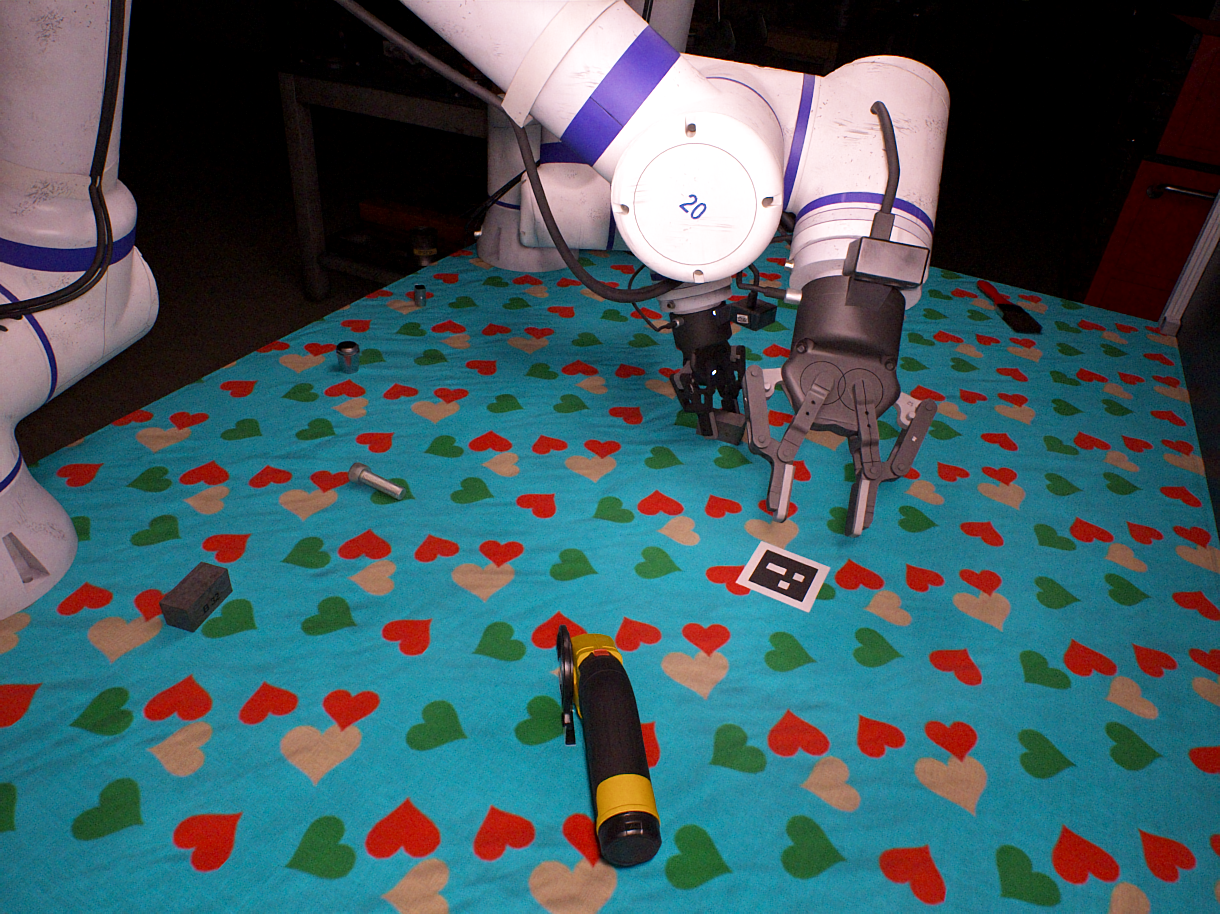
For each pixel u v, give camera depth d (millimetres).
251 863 590
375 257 3071
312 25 2764
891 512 1009
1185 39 2459
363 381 1165
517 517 943
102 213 731
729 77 548
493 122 1437
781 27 4874
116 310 839
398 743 685
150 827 605
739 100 495
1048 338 1487
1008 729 747
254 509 917
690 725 725
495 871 602
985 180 5652
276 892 575
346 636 776
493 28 459
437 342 1280
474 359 1244
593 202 1083
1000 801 683
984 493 1059
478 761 677
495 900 584
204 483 948
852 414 567
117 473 949
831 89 584
